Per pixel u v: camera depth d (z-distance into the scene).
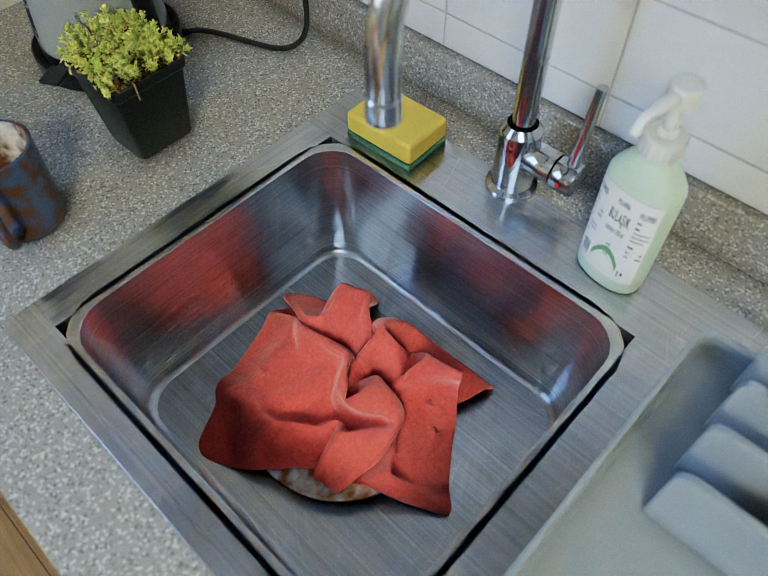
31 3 0.737
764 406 0.462
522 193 0.675
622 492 0.493
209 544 0.485
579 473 0.512
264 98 0.785
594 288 0.614
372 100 0.428
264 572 0.473
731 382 0.545
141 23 0.673
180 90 0.695
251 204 0.698
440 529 0.640
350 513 0.650
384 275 0.818
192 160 0.725
